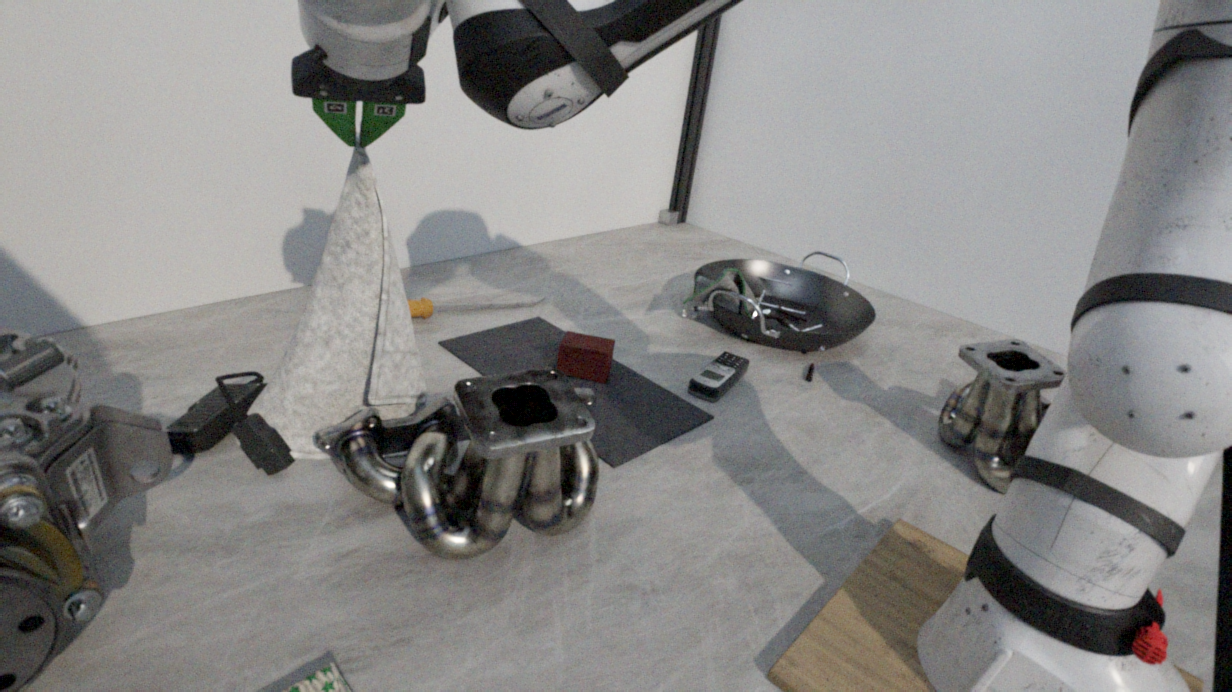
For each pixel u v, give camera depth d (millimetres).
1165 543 452
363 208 684
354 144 662
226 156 1006
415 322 1109
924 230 1500
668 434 898
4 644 408
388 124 626
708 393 995
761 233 1773
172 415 794
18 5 774
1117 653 487
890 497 842
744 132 1735
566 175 1556
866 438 966
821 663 580
